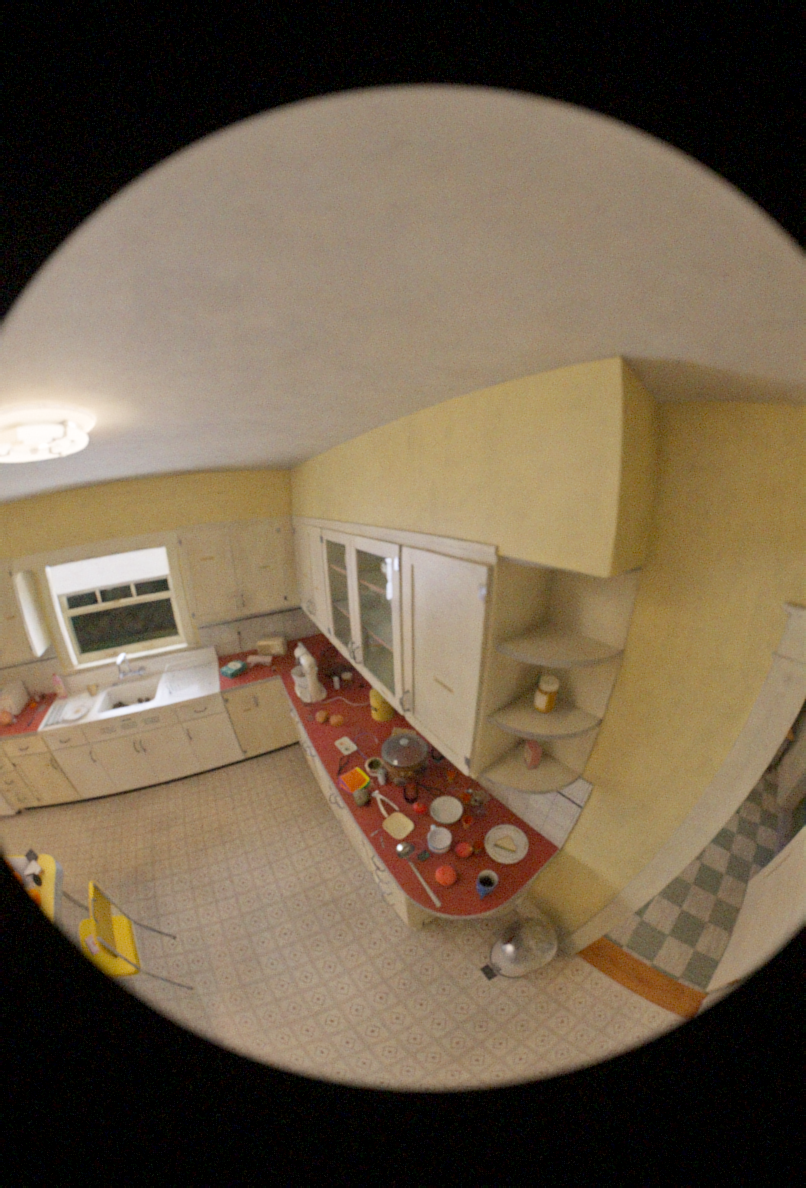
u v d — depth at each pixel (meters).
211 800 1.890
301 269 0.232
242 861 1.462
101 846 1.103
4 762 0.809
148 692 2.028
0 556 0.961
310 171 0.101
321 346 0.437
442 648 0.961
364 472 1.235
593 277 0.229
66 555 1.363
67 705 1.429
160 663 2.144
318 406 0.787
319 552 1.845
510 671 0.906
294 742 2.677
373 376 0.597
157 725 1.772
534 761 0.953
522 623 0.879
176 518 1.877
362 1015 0.647
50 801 1.086
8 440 0.237
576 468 0.531
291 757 2.523
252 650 2.722
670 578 0.646
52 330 0.138
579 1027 0.476
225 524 2.126
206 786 2.011
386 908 1.315
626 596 0.743
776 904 0.487
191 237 0.133
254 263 0.203
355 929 1.160
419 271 0.258
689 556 0.599
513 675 0.924
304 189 0.120
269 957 0.880
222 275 0.206
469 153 0.093
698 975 0.492
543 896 1.124
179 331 0.287
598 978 0.744
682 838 0.595
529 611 0.888
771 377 0.278
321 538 1.755
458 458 0.783
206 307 0.256
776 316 0.150
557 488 0.573
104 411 0.454
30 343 0.125
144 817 1.520
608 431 0.462
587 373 0.460
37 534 1.172
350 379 0.606
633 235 0.146
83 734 1.365
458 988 0.828
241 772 2.249
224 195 0.099
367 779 1.408
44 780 1.082
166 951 0.658
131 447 0.827
